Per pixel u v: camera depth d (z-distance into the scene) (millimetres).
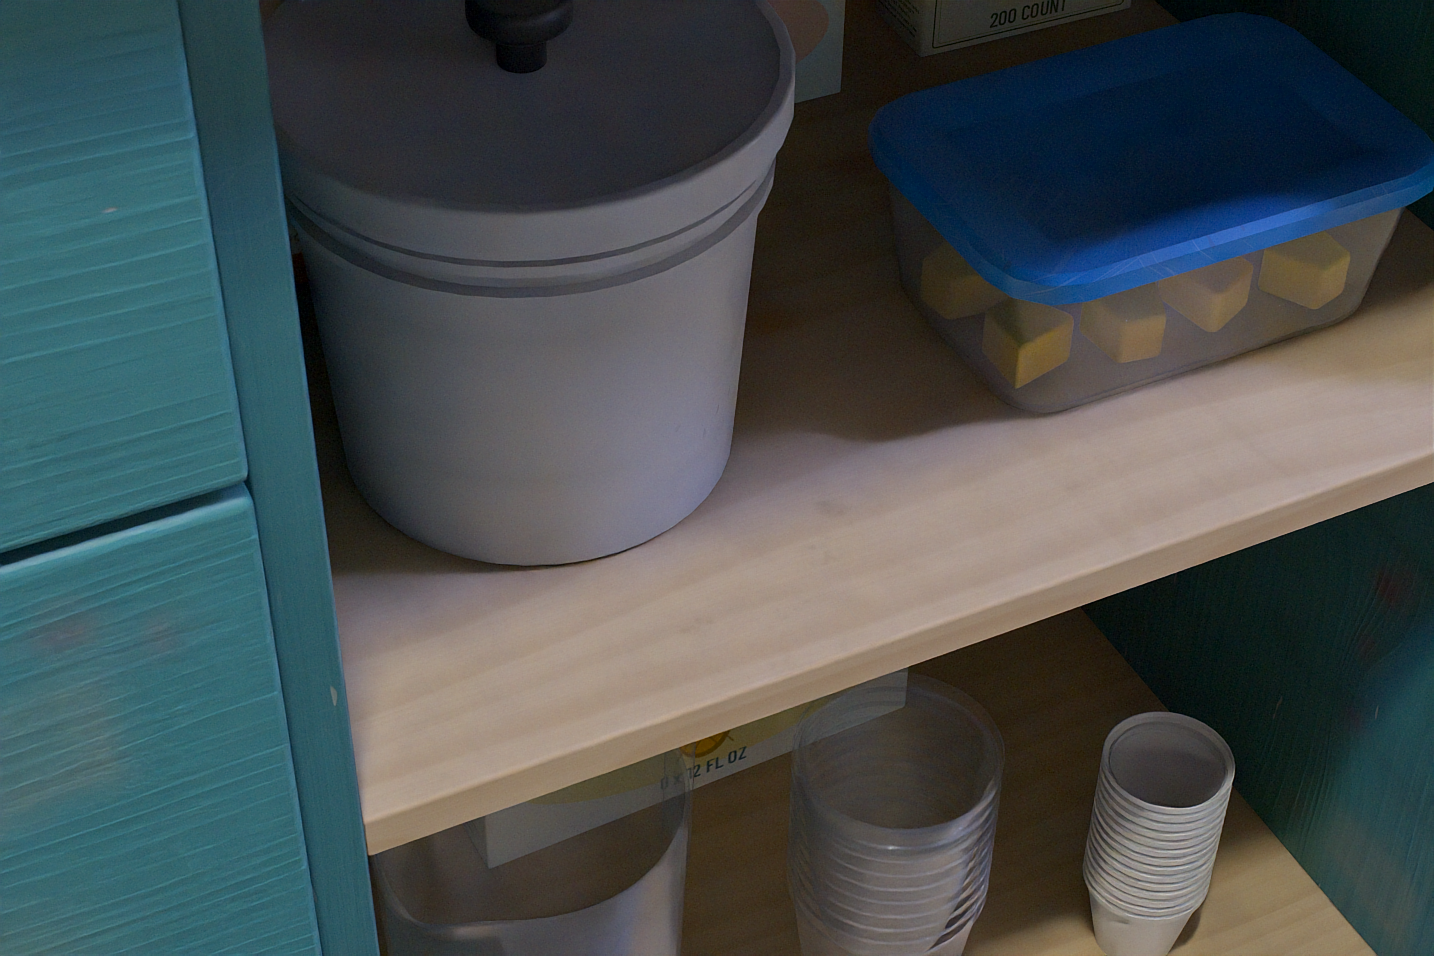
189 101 529
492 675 783
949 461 865
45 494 576
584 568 821
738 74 763
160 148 532
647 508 816
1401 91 973
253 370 604
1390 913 1153
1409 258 962
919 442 873
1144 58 928
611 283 734
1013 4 1075
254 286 589
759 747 1257
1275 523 855
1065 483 857
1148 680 1306
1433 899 1116
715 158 725
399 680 780
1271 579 1165
